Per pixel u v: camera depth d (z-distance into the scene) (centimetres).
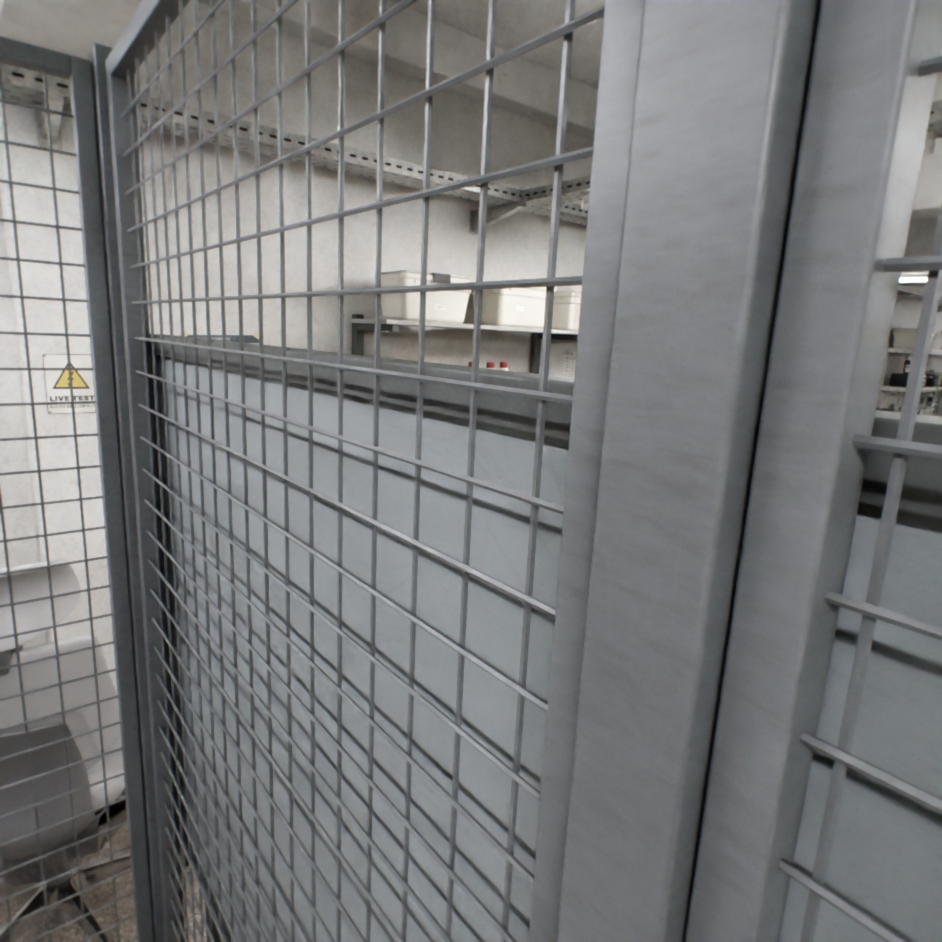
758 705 20.7
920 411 771.4
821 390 18.2
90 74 86.5
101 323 92.9
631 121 22.3
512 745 39.1
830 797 20.4
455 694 43.4
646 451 21.7
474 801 42.9
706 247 19.3
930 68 16.3
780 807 20.7
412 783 49.2
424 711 46.8
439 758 45.8
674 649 21.6
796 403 18.8
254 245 243.1
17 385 204.6
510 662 38.4
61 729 156.8
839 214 17.4
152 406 98.3
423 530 44.6
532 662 36.9
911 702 21.7
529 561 30.6
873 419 19.3
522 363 344.3
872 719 22.7
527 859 39.0
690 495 20.5
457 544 41.6
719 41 18.4
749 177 18.1
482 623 40.3
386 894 54.6
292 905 63.0
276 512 66.2
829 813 20.5
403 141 274.2
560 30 25.5
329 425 54.6
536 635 36.4
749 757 21.1
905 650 21.7
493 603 39.2
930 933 21.9
